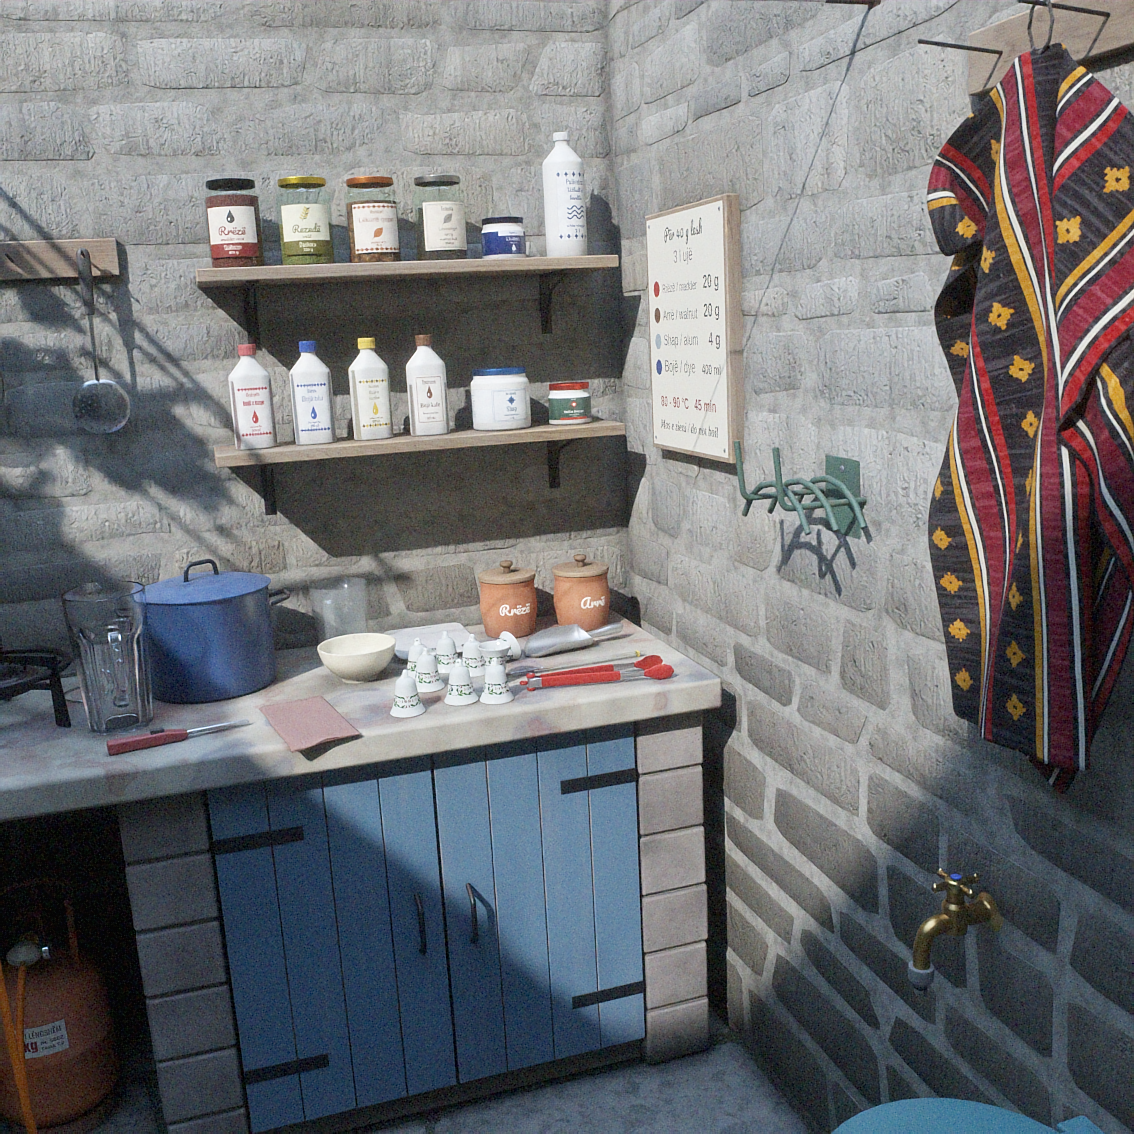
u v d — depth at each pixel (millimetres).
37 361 2131
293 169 2215
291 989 1932
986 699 1229
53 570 2207
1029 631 1148
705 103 1964
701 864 2150
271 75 2169
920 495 1496
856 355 1605
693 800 2119
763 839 2074
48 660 1918
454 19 2258
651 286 2220
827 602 1762
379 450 2173
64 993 2016
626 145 2328
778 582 1911
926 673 1528
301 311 2269
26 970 1942
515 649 2191
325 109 2213
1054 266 1052
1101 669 1102
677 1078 2164
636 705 1998
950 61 1338
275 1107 1962
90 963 2105
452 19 2258
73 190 2099
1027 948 1384
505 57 2301
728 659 2136
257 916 1890
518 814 2008
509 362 2421
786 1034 2064
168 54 2105
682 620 2327
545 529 2514
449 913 2000
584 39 2348
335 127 2225
